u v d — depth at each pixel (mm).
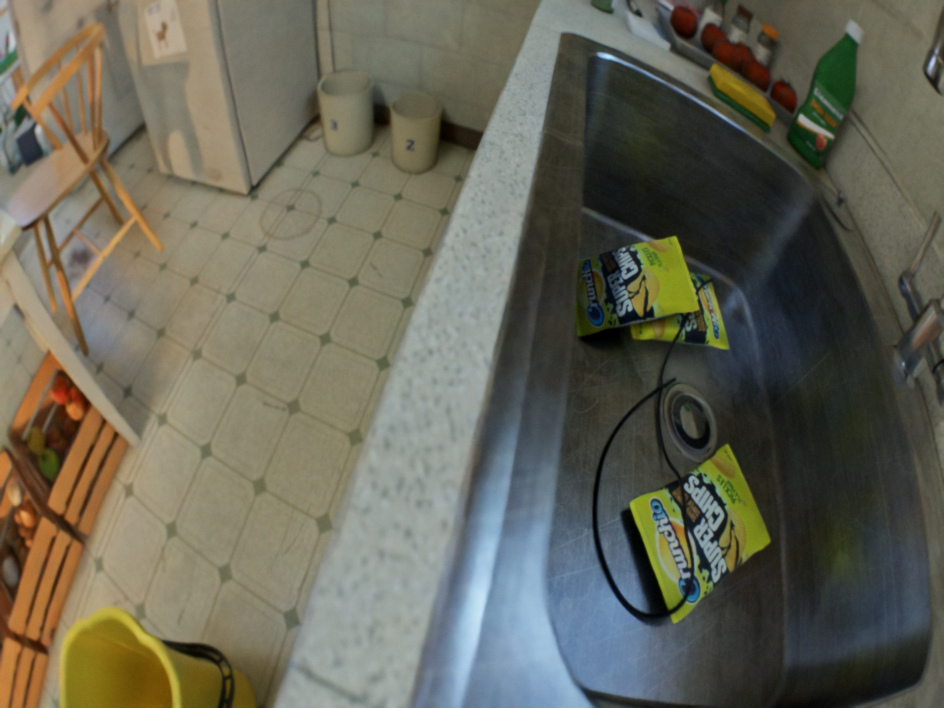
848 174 405
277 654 810
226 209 1560
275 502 1000
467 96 1756
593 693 276
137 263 1360
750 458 404
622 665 289
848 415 288
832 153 447
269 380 1181
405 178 1757
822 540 286
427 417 167
